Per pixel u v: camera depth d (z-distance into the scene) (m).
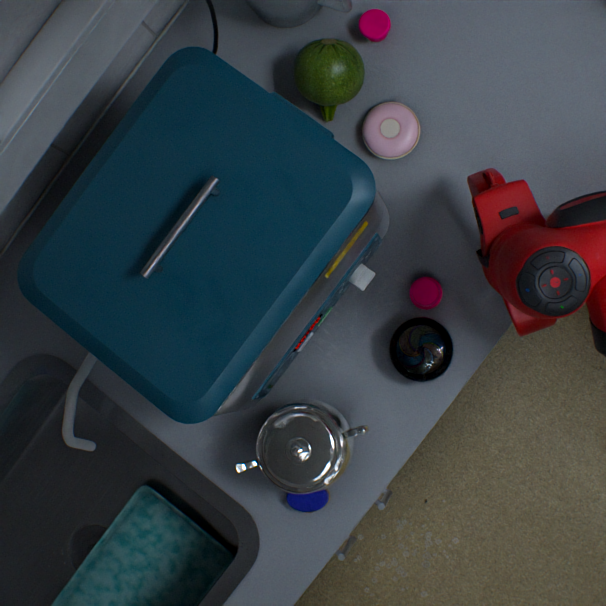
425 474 2.217
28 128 1.161
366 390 1.337
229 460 1.357
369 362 1.339
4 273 1.418
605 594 2.146
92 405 1.386
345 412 1.339
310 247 1.076
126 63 1.379
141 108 1.113
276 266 1.079
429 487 2.215
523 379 2.200
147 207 1.103
